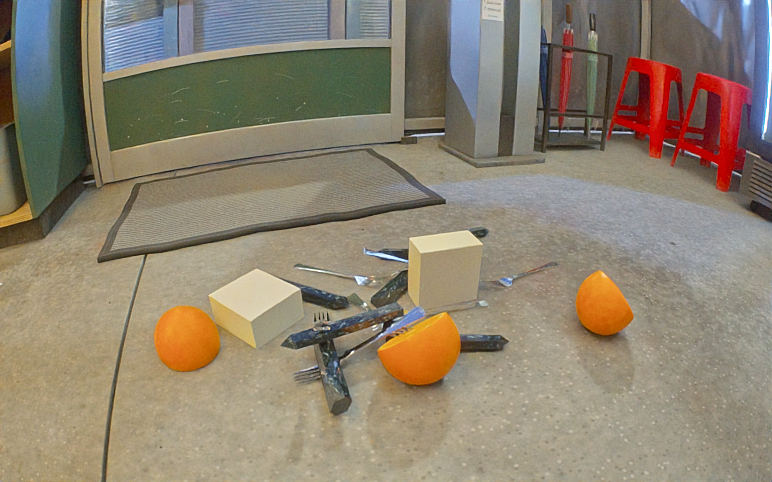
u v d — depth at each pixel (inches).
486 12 46.30
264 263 31.14
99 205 43.05
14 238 32.88
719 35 57.36
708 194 49.67
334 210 39.34
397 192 43.97
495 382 20.47
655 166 60.79
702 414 16.50
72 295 25.78
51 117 35.44
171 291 27.26
